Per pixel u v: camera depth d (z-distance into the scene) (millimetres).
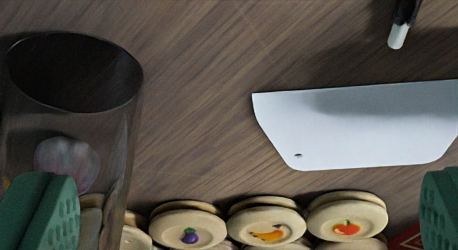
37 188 135
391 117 506
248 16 427
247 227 608
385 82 477
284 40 444
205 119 512
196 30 437
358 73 470
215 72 470
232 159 555
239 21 431
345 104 493
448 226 126
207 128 521
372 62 461
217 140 534
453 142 535
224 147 542
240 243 673
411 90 481
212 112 505
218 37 442
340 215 588
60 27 435
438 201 132
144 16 427
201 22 431
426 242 142
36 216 128
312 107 496
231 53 454
